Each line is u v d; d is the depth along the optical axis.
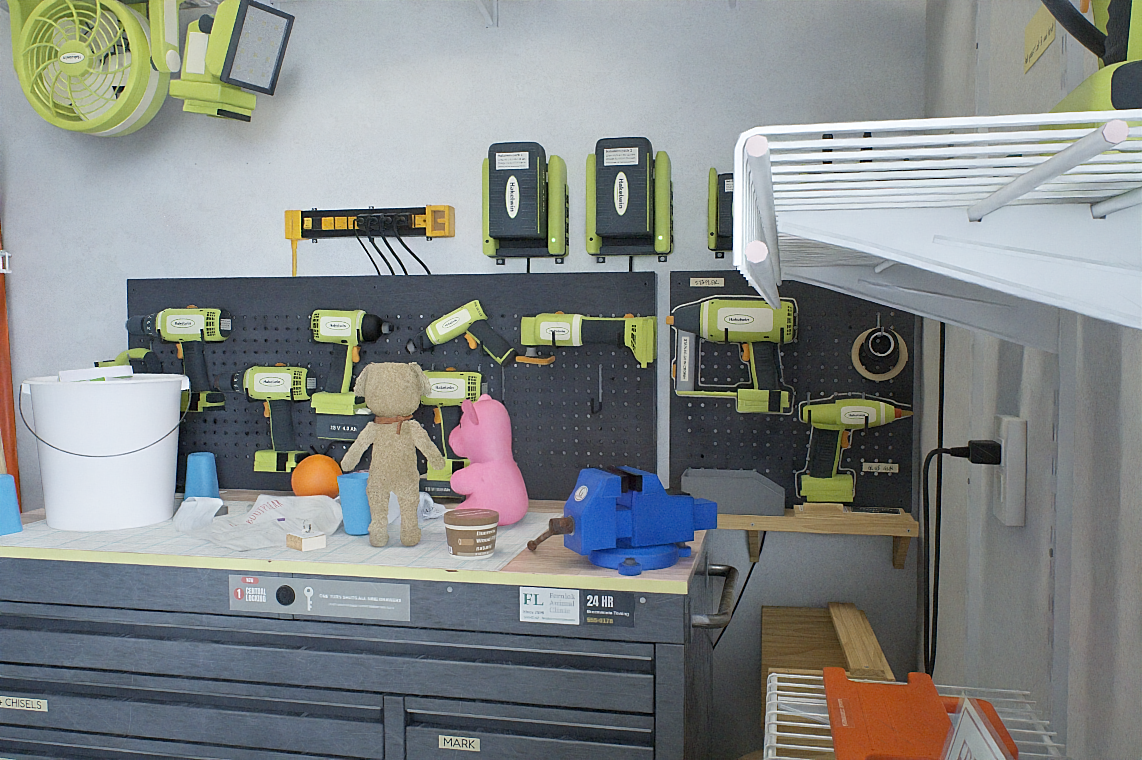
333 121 2.175
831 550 1.998
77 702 1.660
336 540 1.688
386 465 1.609
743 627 2.044
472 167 2.113
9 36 2.335
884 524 1.808
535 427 2.071
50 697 1.671
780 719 1.601
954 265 0.465
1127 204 0.408
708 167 2.009
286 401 2.135
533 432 2.073
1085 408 0.875
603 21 2.038
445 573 1.500
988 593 1.281
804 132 0.288
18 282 2.366
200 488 2.023
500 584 1.490
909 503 1.921
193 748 1.618
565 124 2.066
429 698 1.528
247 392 2.113
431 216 2.098
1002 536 1.202
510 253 2.035
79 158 2.313
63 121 1.795
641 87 2.029
